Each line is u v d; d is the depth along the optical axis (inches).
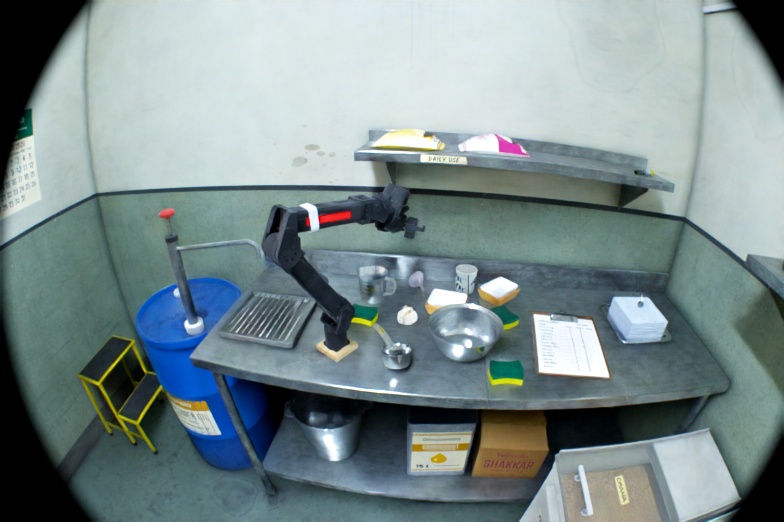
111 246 59.81
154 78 44.40
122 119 47.70
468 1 37.65
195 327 43.83
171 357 41.93
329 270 55.10
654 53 36.44
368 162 48.38
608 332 42.06
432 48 41.00
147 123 47.90
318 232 53.52
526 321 44.79
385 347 37.73
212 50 42.43
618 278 50.71
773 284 19.19
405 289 51.59
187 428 50.00
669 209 45.78
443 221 50.89
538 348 39.54
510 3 37.07
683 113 39.26
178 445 56.77
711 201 38.52
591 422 57.48
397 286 52.29
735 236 33.18
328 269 55.05
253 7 39.46
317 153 48.44
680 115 39.50
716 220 37.46
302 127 46.99
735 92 29.56
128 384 65.14
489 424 49.62
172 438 57.96
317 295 33.84
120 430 55.49
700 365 34.20
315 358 37.68
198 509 44.96
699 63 35.25
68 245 47.95
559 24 37.37
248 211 53.18
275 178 50.53
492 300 47.83
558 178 46.45
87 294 53.80
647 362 36.11
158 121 47.69
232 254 56.83
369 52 41.90
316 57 42.60
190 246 39.51
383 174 48.91
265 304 46.37
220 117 47.02
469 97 43.33
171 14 39.47
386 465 51.27
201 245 39.39
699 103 37.97
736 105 29.98
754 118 26.85
